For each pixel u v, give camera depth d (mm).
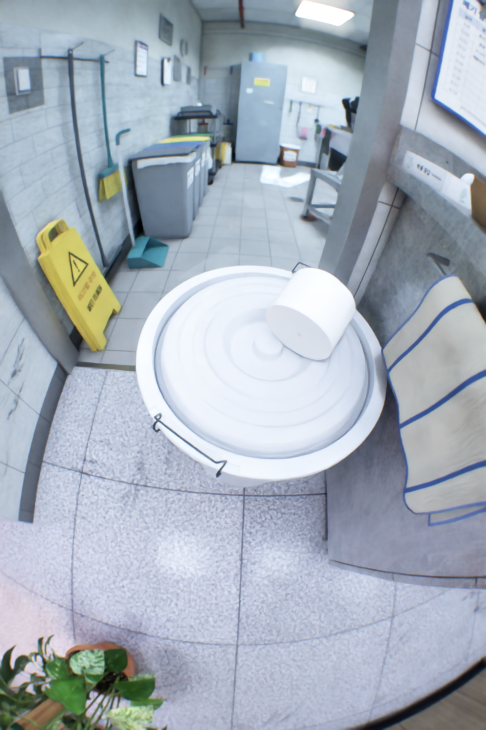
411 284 411
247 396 436
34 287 728
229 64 1848
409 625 450
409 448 309
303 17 811
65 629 408
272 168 3008
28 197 566
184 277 1444
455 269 283
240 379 447
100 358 1111
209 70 1939
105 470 839
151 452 898
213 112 1754
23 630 319
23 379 732
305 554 710
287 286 427
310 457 381
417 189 273
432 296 270
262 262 1563
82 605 506
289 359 506
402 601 539
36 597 461
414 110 215
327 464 374
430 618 441
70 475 806
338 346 506
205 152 1791
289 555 710
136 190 1357
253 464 374
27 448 729
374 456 513
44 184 622
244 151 2917
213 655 455
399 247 438
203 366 466
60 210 785
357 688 278
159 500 801
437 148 253
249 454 406
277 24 1110
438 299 259
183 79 1553
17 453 664
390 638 431
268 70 1741
